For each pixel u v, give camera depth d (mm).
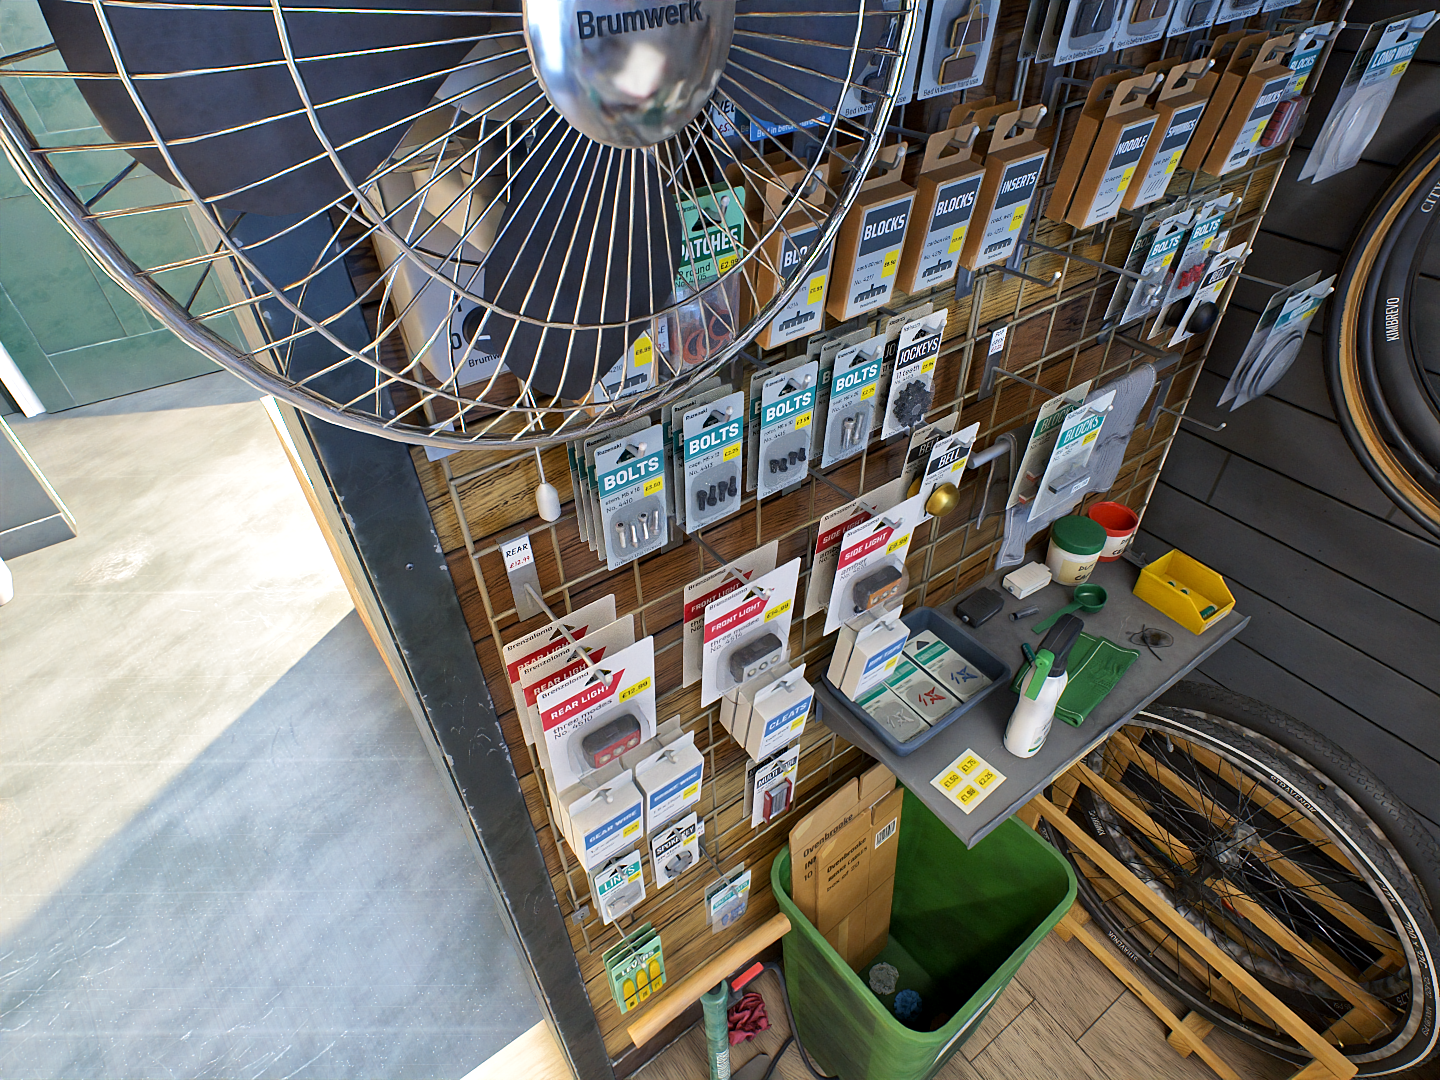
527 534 686
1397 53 864
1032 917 1348
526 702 651
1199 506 1527
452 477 624
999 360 970
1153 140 769
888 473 1034
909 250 665
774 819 1382
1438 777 1378
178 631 2491
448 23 276
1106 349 1128
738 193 535
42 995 1721
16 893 1888
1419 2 1028
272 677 2344
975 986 1567
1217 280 1021
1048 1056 1581
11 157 223
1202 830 1836
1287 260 1251
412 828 1976
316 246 503
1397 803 1238
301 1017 1671
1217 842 1506
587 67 251
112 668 2388
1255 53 845
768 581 699
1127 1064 1569
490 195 387
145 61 237
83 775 2118
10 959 1779
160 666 2388
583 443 608
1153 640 1166
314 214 238
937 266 682
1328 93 1134
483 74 323
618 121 267
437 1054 1612
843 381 699
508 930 1284
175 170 219
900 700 1093
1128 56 881
